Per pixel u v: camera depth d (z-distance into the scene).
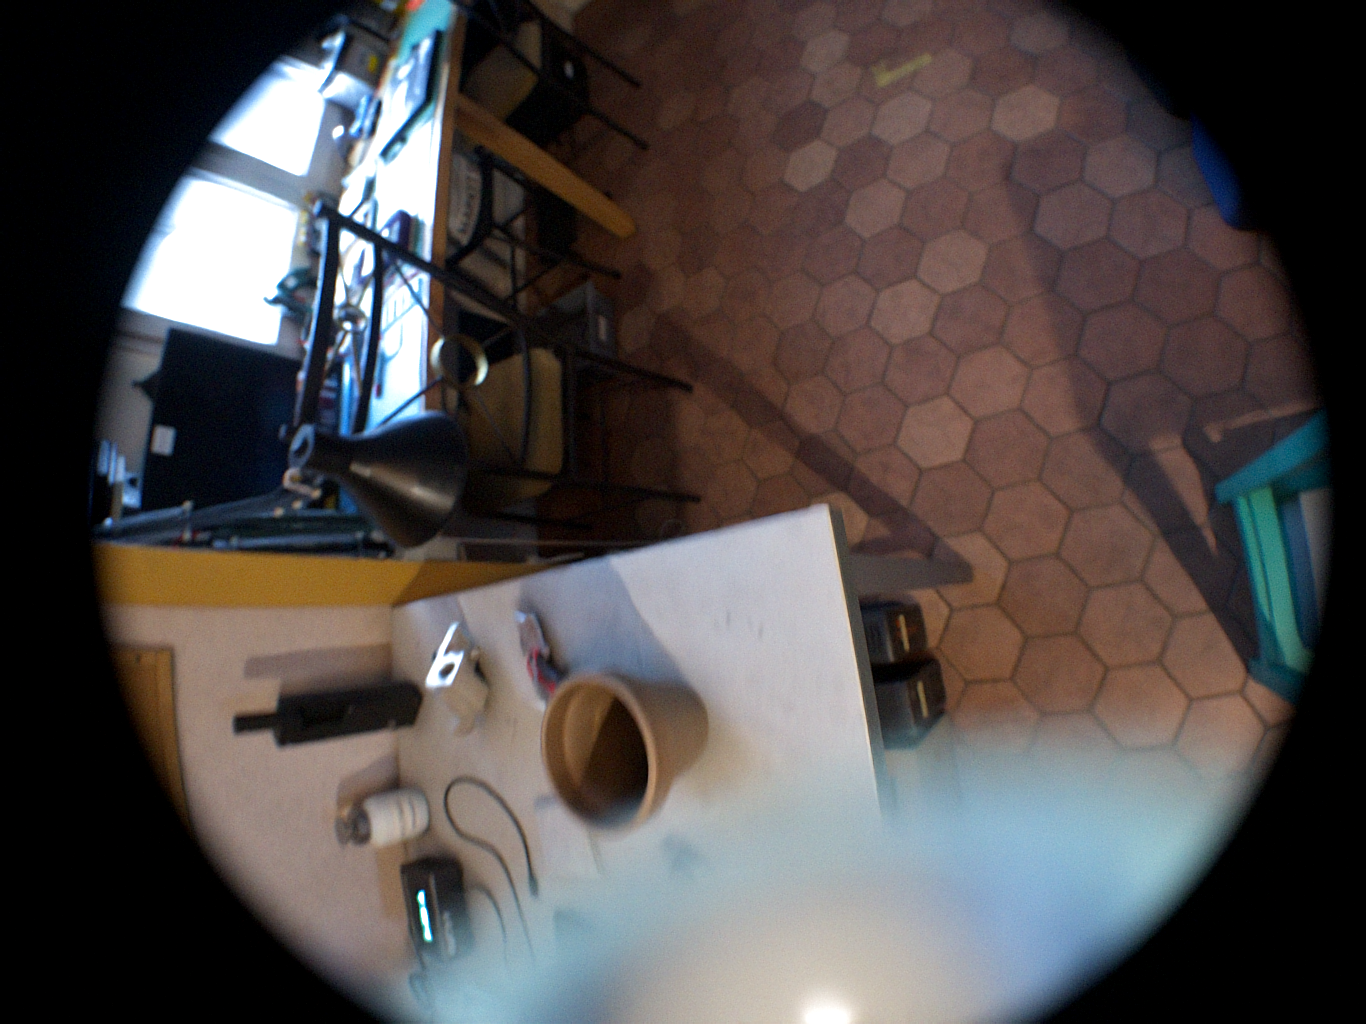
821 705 0.379
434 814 0.635
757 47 1.629
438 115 1.196
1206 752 0.842
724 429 1.526
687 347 1.638
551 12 2.186
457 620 0.642
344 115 1.604
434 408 1.030
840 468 1.319
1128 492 0.978
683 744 0.379
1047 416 1.075
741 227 1.576
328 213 0.780
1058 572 1.033
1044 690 1.020
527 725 0.551
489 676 0.595
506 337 1.988
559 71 1.953
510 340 1.997
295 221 1.406
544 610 0.554
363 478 0.636
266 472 1.169
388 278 1.186
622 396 1.770
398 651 0.718
